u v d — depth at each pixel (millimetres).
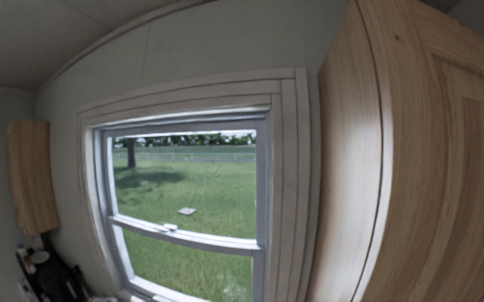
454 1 162
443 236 103
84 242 665
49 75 699
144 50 528
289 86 423
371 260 129
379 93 136
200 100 475
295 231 424
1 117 477
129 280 687
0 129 477
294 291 424
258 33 446
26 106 745
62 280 508
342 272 195
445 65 102
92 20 431
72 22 387
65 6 283
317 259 367
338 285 196
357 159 196
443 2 209
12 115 600
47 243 838
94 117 579
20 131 490
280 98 432
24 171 517
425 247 106
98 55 593
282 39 434
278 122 435
